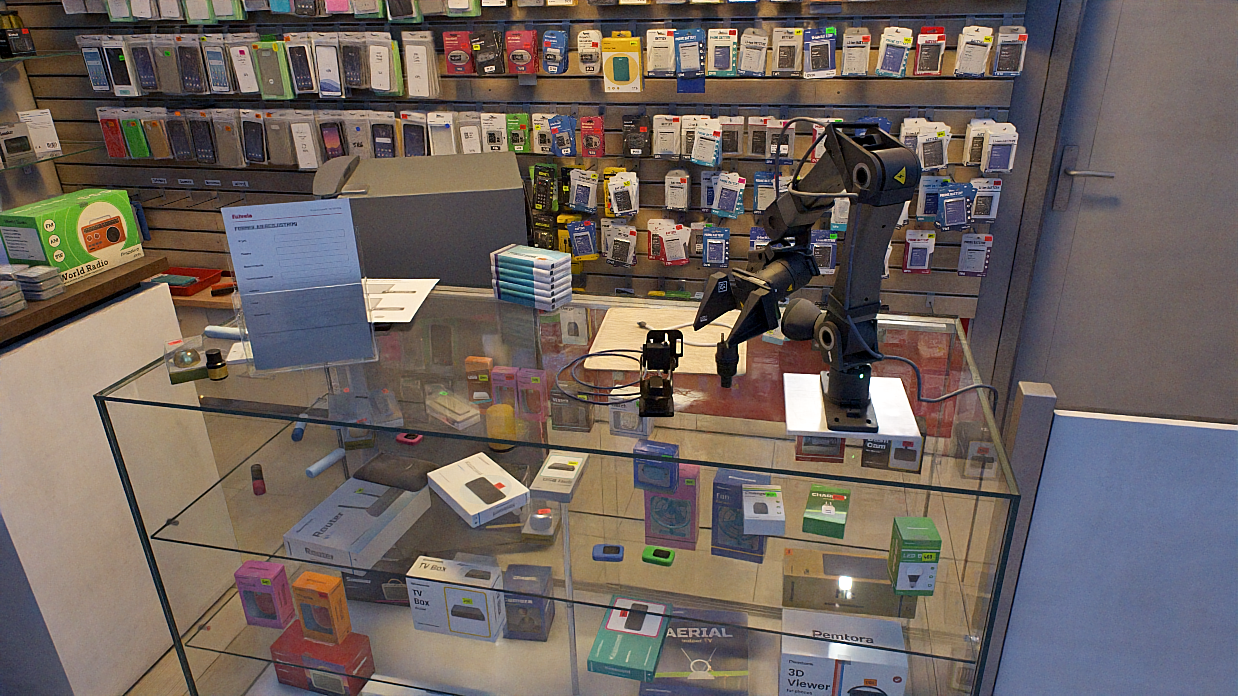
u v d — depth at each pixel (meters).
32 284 1.767
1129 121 2.494
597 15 2.618
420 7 2.699
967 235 2.529
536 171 2.775
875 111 2.537
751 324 1.315
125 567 2.011
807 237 1.378
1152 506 1.373
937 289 2.716
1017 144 2.495
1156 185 2.547
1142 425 1.322
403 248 2.076
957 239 2.636
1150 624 1.463
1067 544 1.438
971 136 2.403
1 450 1.677
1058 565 1.459
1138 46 2.410
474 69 2.693
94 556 1.920
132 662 2.055
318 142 2.973
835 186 1.226
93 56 3.004
